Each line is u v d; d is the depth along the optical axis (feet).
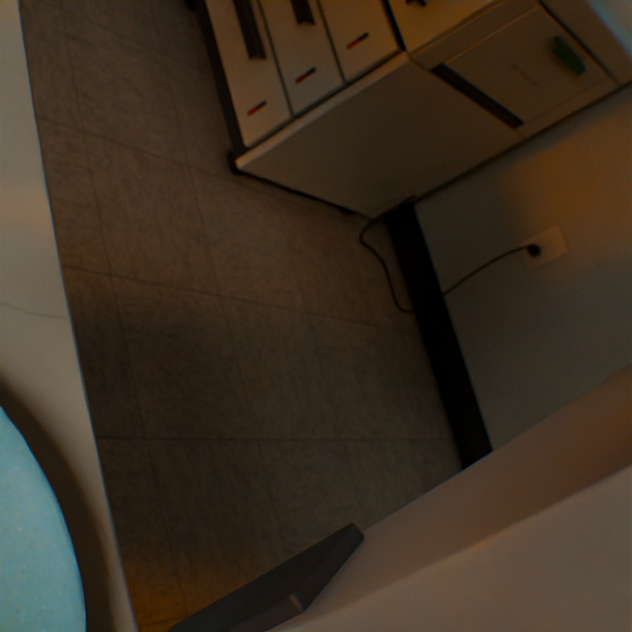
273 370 6.483
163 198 6.235
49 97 5.671
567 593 0.194
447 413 8.367
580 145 7.884
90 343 5.150
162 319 5.738
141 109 6.429
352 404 7.148
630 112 7.642
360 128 6.693
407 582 0.217
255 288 6.706
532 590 0.198
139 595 4.700
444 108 6.742
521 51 6.244
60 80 5.822
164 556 4.957
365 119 6.589
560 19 5.999
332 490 6.480
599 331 7.633
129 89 6.405
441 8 5.828
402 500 7.183
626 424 0.200
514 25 5.912
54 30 5.967
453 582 0.209
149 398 5.365
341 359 7.281
